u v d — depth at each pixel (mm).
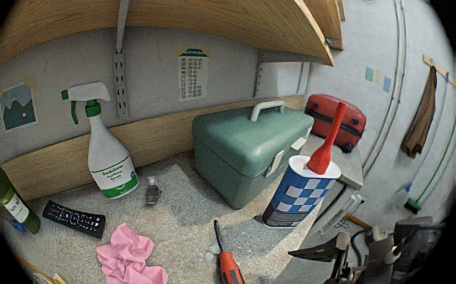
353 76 770
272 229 234
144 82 302
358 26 556
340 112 138
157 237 196
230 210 279
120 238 147
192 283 126
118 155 234
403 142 456
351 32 635
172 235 207
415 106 315
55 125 164
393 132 544
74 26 98
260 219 259
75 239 110
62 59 133
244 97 585
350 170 404
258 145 223
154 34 262
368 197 748
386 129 603
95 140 190
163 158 414
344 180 382
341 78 864
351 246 599
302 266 600
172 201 283
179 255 172
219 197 311
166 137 394
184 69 358
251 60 523
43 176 136
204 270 152
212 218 257
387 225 471
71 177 210
